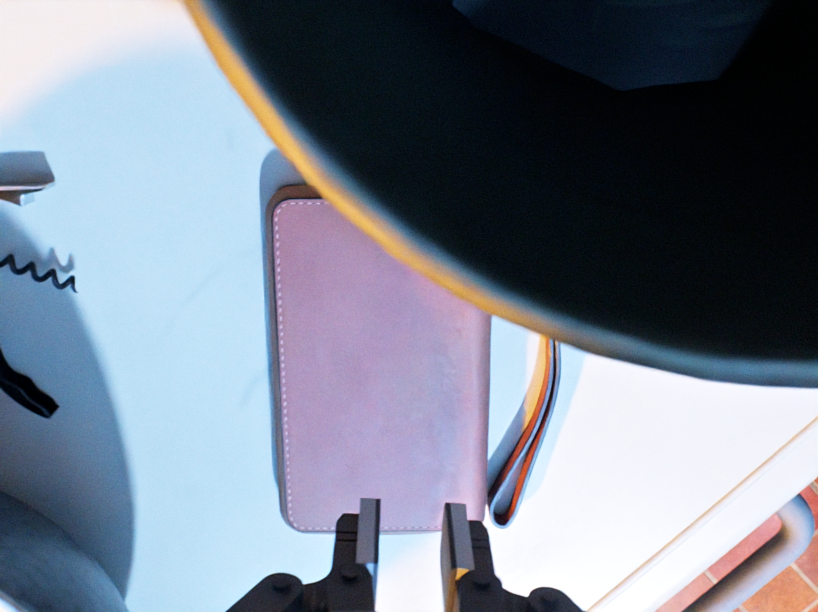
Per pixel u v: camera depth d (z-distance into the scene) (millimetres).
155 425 427
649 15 278
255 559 449
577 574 455
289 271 386
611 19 280
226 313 412
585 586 457
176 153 391
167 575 451
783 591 1445
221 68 95
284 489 417
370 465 412
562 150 183
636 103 260
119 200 397
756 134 212
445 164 129
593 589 458
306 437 408
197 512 441
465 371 401
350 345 396
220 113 387
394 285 388
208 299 410
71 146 390
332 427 406
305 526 421
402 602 458
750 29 275
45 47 377
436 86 169
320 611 231
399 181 108
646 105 257
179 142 390
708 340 108
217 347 417
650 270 126
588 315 106
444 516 278
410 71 161
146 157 392
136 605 456
